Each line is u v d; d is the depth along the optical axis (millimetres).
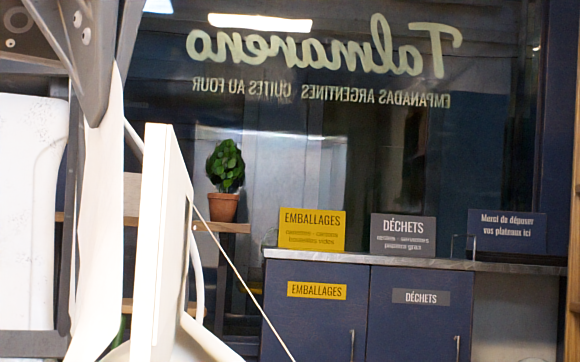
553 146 3987
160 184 136
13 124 574
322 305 3358
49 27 360
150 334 134
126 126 617
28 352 513
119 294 271
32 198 557
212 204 3622
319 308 3357
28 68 582
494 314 3902
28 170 563
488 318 3900
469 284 3383
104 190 328
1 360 509
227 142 3638
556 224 3972
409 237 3869
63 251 524
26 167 564
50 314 534
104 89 335
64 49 357
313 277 3362
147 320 135
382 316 3365
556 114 3994
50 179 569
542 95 4035
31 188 559
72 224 526
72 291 528
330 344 3353
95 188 348
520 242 3912
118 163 309
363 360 3355
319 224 3862
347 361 3353
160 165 136
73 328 528
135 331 134
